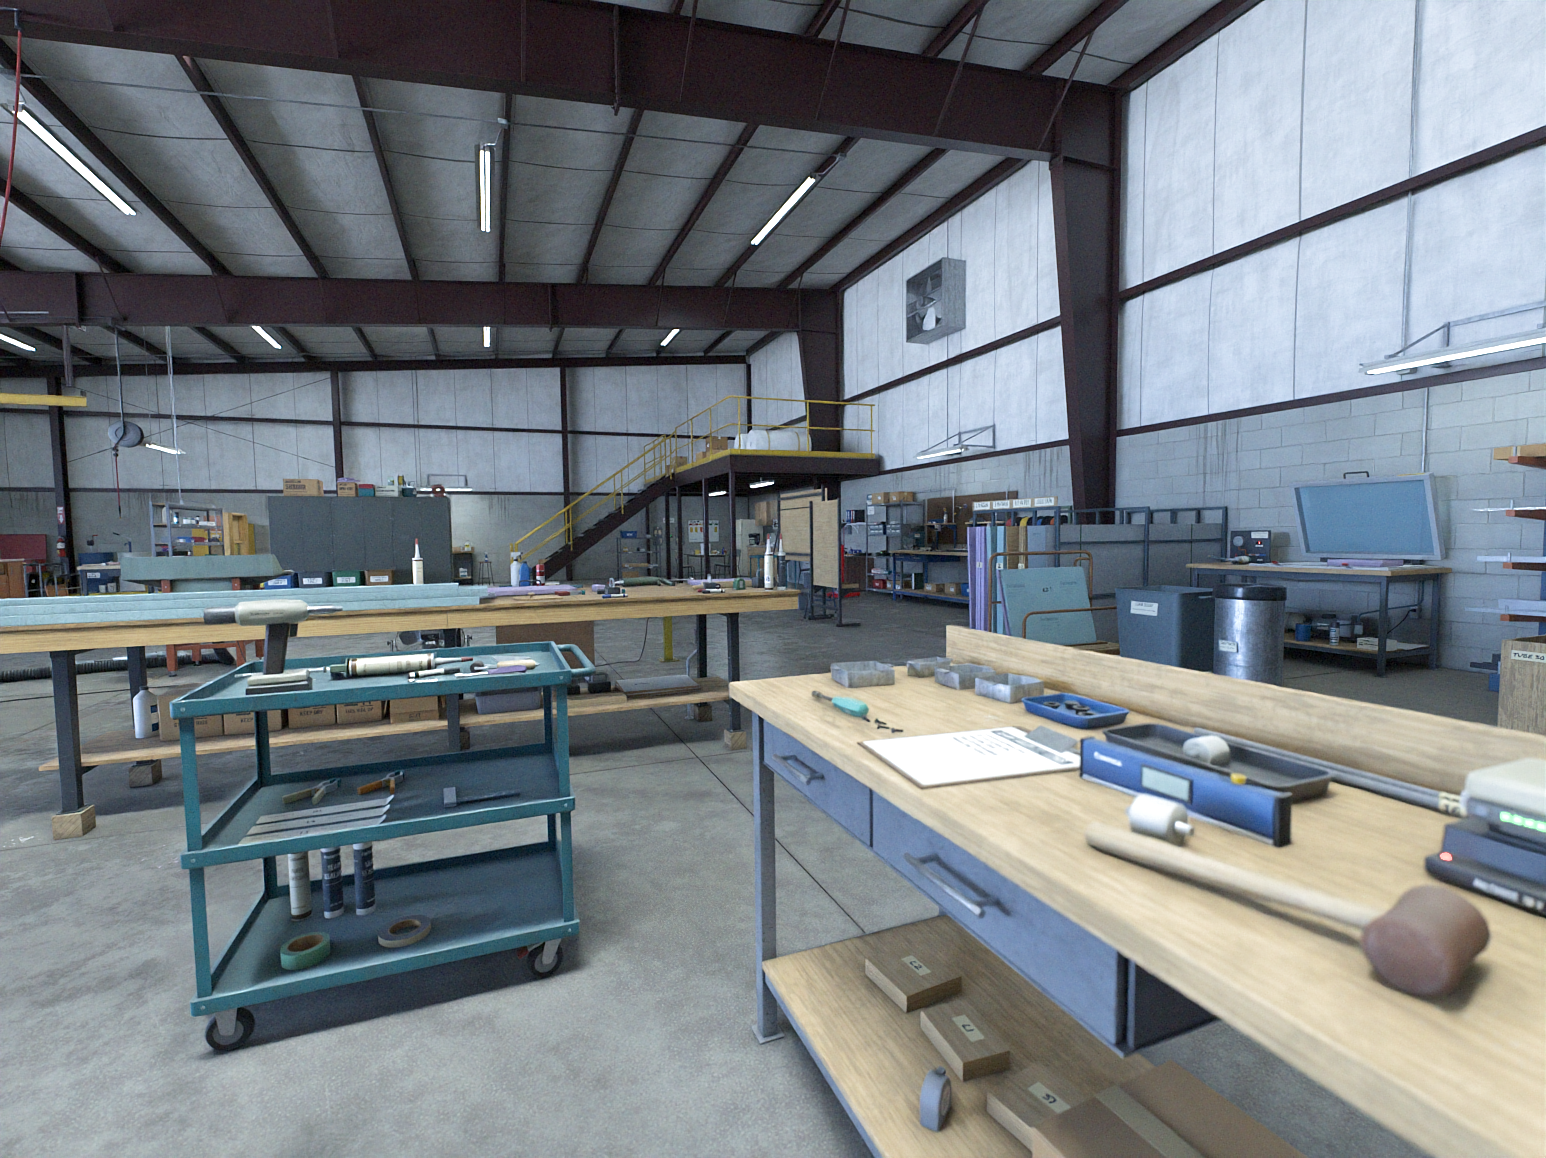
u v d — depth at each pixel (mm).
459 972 1979
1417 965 527
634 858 2665
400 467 18420
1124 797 938
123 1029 1766
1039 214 10355
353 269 12393
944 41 7529
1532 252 5532
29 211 9093
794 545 11244
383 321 12662
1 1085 1589
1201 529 7599
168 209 9781
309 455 17678
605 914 2273
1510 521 5576
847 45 7401
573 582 19001
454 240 11583
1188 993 588
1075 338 8815
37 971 2012
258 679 1716
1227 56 7696
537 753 2419
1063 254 8651
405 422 18432
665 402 20894
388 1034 1735
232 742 3262
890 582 13523
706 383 21325
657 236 12286
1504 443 5591
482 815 1830
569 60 6466
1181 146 8215
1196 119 8040
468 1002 1851
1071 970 773
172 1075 1612
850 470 14228
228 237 10712
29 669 6359
